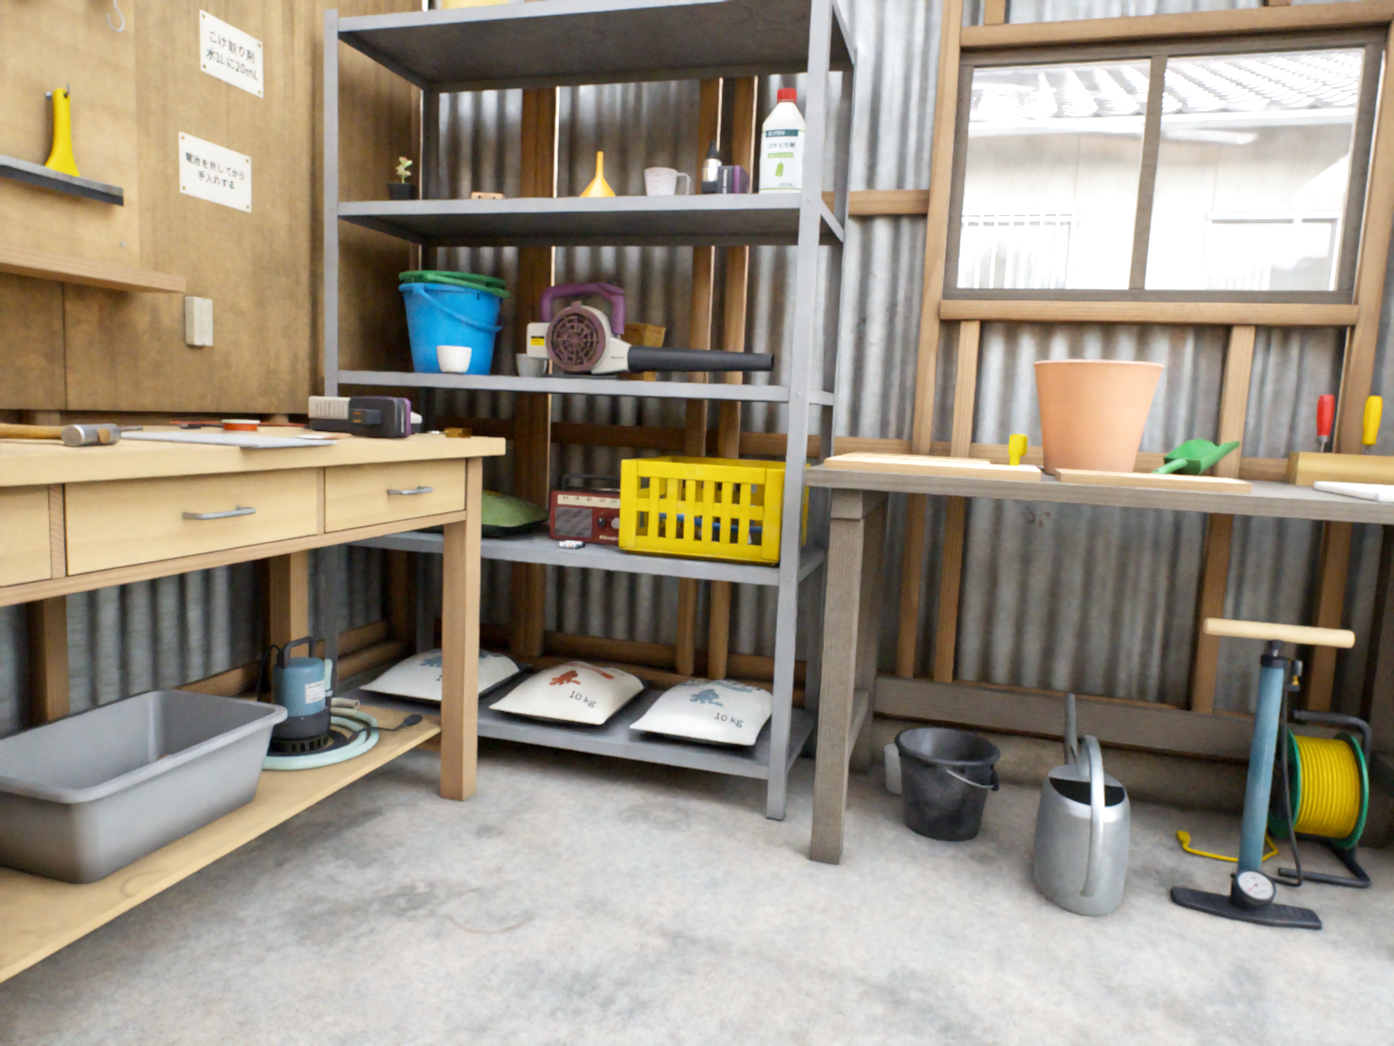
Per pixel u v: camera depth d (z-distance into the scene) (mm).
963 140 2331
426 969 1509
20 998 1393
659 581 2721
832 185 2483
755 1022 1414
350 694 2495
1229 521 2225
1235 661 2328
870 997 1488
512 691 2393
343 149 2432
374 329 2613
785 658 2079
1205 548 2276
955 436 2380
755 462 2455
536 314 2666
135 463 1192
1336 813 1935
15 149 1592
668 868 1877
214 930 1591
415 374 2270
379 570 2859
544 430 2706
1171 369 2299
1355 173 2109
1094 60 2242
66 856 1380
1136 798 2334
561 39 2298
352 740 2024
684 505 2159
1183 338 2277
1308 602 2264
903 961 1592
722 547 2144
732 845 1990
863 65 2425
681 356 2253
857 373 2509
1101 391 1876
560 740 2259
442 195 2796
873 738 2504
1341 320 2110
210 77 2008
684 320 2629
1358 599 2238
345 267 2475
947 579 2421
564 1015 1411
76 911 1321
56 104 1622
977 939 1670
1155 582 2351
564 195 2696
